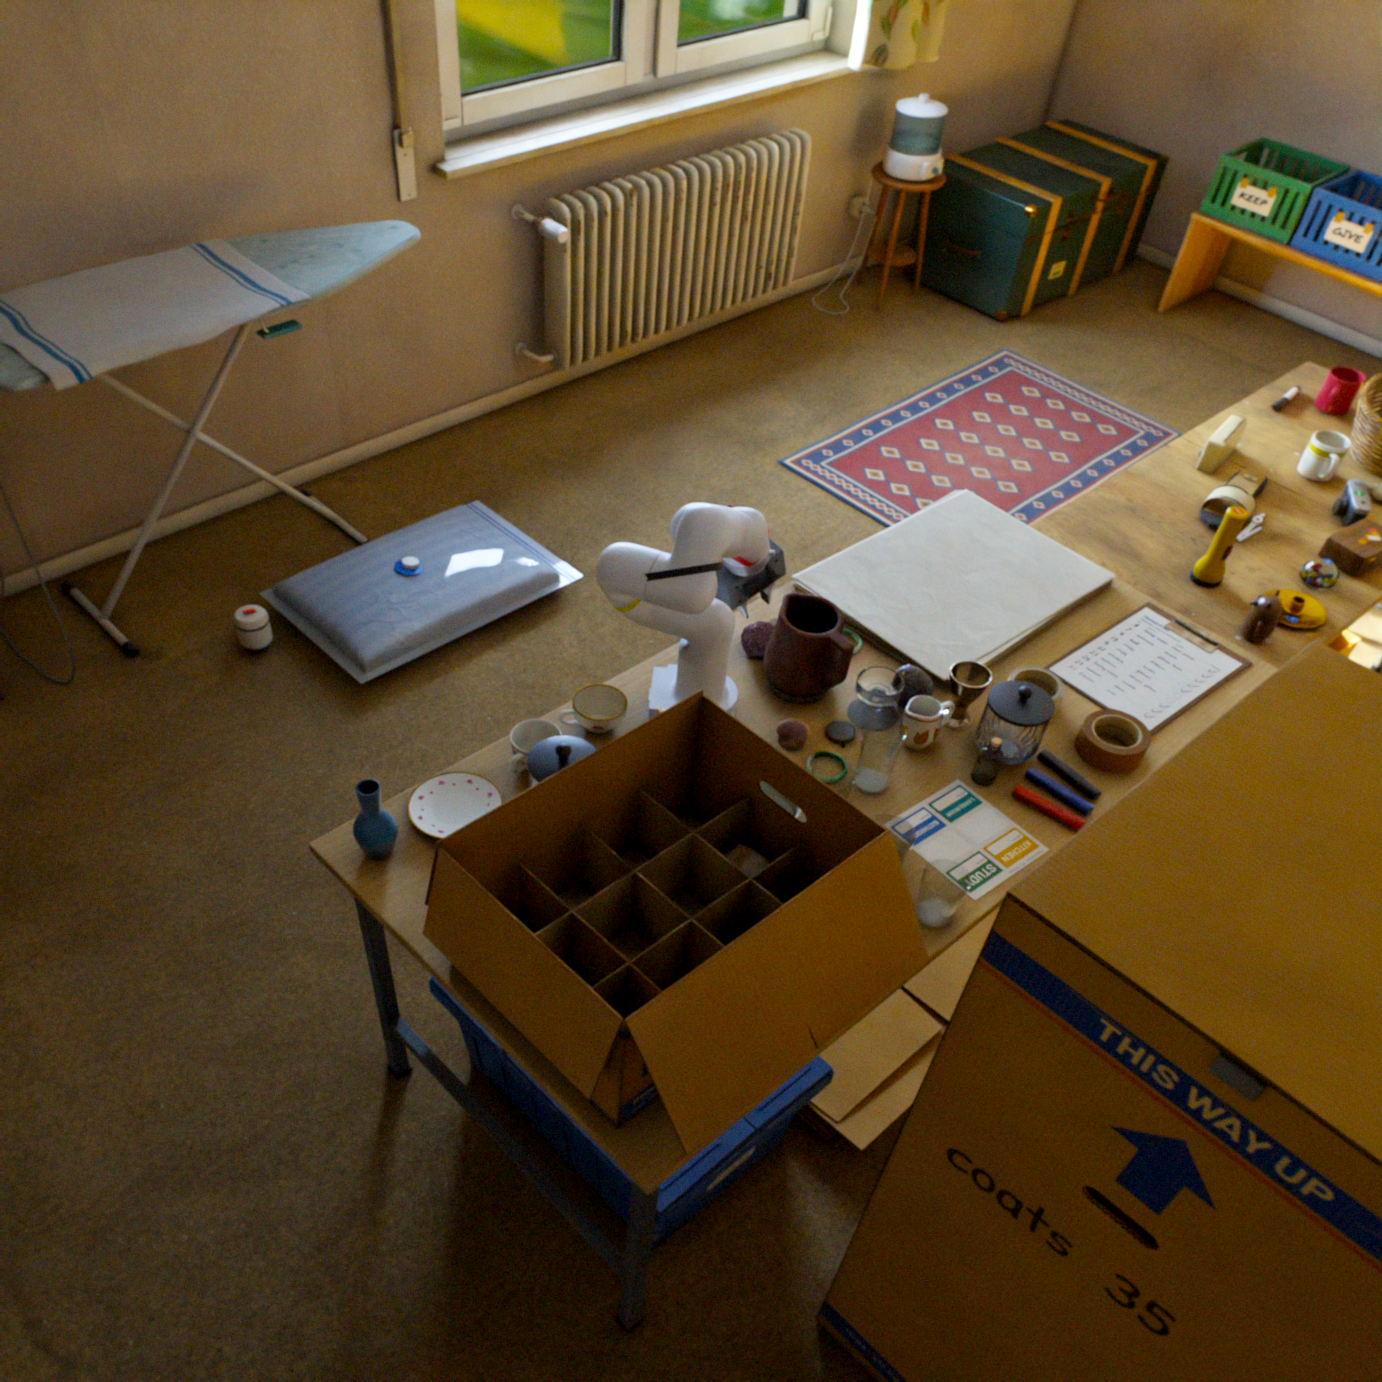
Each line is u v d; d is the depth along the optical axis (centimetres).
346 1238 227.9
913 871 201.3
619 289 408.1
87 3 272.0
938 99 483.7
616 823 191.8
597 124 380.0
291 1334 215.9
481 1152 240.8
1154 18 487.5
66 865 281.3
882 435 425.8
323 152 328.5
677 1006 150.7
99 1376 209.4
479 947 163.0
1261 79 471.2
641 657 341.5
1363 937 125.4
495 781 208.9
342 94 322.6
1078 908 125.6
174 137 300.9
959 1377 191.9
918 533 260.3
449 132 361.7
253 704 319.8
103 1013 256.3
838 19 432.5
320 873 284.2
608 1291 224.3
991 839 206.9
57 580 348.1
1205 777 139.6
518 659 337.8
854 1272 200.6
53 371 268.7
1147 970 120.9
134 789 297.8
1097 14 502.0
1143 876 129.1
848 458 414.7
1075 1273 153.3
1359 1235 115.0
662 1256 229.3
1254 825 135.1
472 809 203.7
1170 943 123.4
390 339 378.1
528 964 156.5
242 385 353.5
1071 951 124.3
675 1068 151.7
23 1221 226.3
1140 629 246.7
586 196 380.9
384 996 228.0
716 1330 220.9
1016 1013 135.9
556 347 410.7
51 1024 253.8
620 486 396.4
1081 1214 145.9
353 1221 230.1
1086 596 251.5
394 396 392.0
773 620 242.2
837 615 218.7
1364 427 297.4
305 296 298.7
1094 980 124.1
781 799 207.2
